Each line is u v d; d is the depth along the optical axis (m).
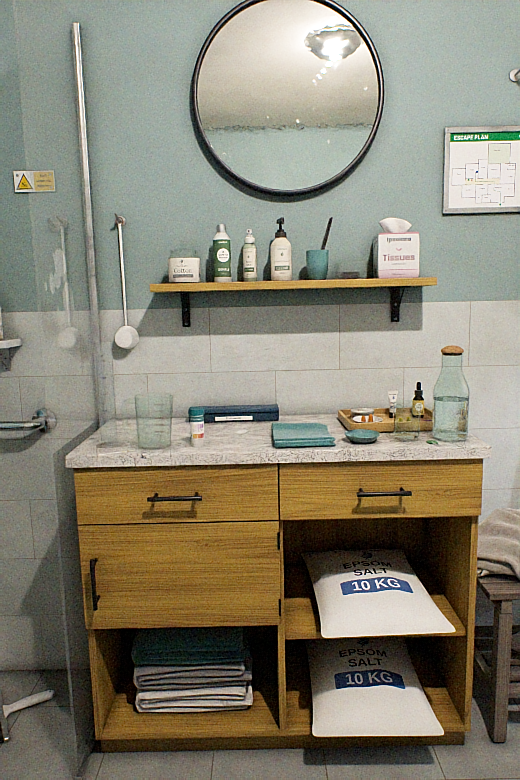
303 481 1.393
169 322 1.753
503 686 1.538
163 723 1.552
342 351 1.767
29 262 1.725
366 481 1.393
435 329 1.757
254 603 1.442
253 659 1.819
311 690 1.669
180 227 1.709
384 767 1.498
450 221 1.708
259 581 1.433
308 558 1.773
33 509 1.845
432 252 1.722
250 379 1.780
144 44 1.631
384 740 1.564
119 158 1.679
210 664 1.577
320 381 1.782
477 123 1.665
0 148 1.674
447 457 1.372
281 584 1.456
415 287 1.737
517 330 1.758
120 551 1.420
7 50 1.633
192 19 1.621
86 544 1.417
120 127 1.666
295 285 1.586
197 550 1.420
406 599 1.461
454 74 1.645
